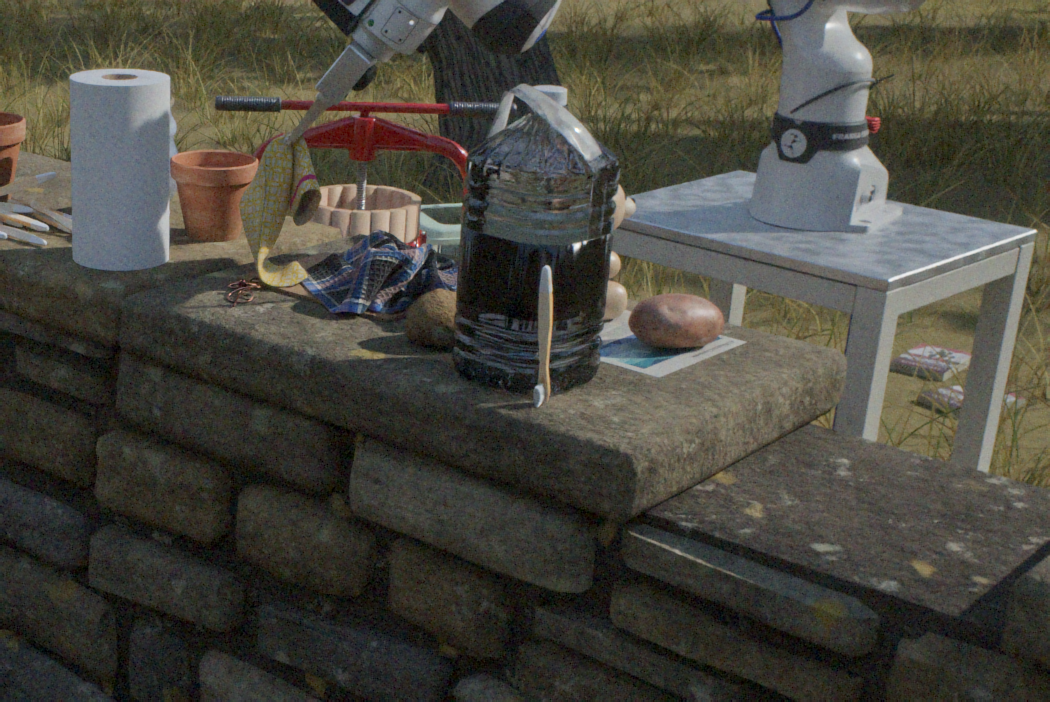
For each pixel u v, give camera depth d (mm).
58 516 2239
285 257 2159
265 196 2006
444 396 1688
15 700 2409
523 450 1630
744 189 2429
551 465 1611
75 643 2290
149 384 2013
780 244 2141
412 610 1822
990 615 1418
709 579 1548
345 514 1887
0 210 2270
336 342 1838
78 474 2195
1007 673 1383
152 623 2189
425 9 1860
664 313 1797
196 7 9065
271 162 1999
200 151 2269
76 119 2046
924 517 1606
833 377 1822
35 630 2351
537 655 1714
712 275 2181
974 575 1490
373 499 1797
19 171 2602
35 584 2317
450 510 1723
